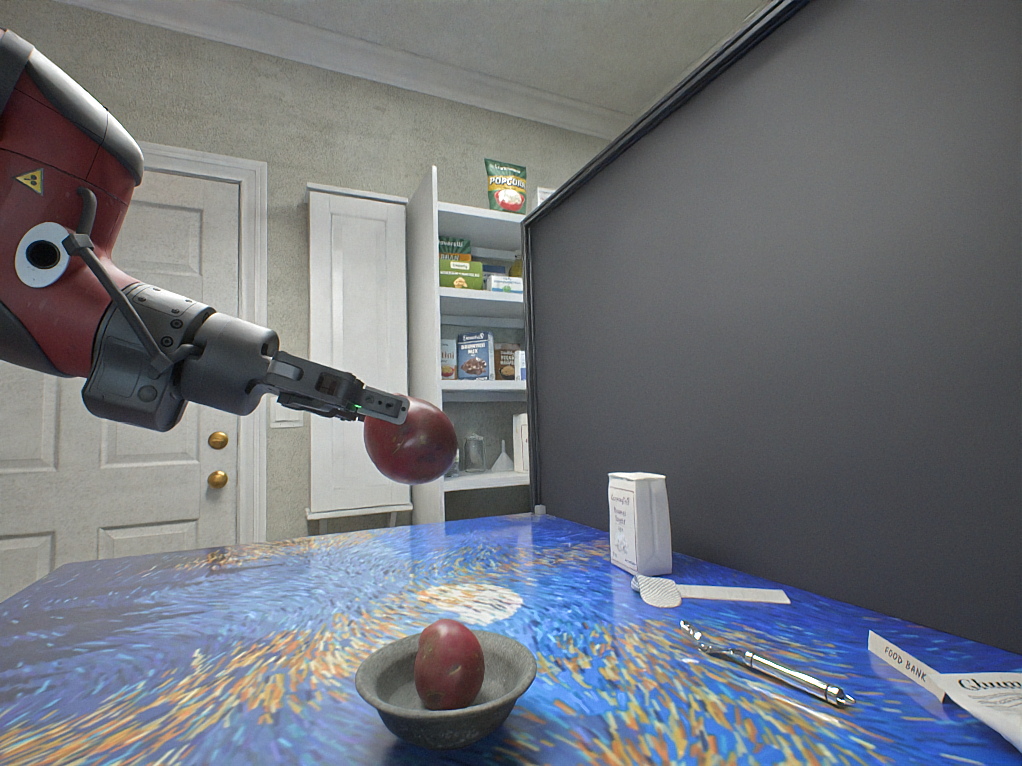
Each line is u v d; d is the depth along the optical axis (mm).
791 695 558
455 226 2103
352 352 1977
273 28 2017
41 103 348
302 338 2023
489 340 1991
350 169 2158
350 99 2183
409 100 2296
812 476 879
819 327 868
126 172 404
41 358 365
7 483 1620
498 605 869
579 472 1557
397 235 2090
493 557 1190
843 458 831
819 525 867
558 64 2332
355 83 2198
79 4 1798
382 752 483
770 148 955
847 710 526
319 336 1930
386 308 2052
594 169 1444
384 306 2051
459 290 1914
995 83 656
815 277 875
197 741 510
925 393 726
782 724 506
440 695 511
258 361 395
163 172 1872
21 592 1035
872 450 790
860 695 554
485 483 1895
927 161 724
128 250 1807
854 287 815
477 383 1913
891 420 766
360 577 1063
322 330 1936
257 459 1904
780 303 935
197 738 515
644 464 1281
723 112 1056
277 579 1068
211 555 1302
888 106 771
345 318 1976
